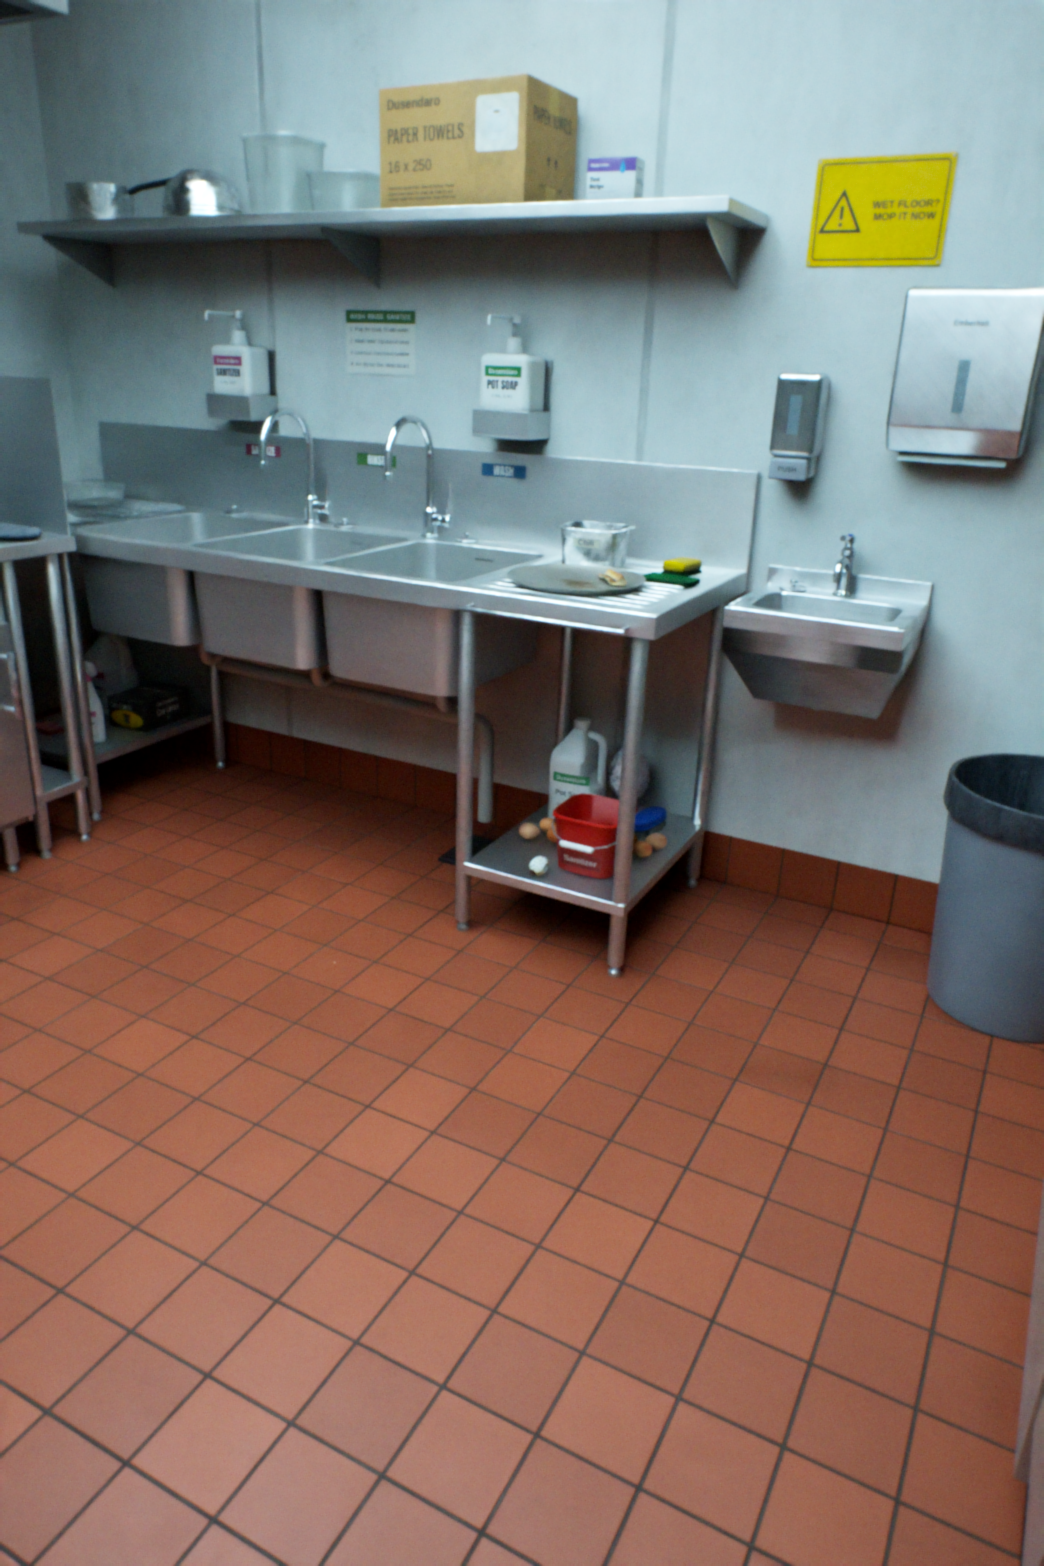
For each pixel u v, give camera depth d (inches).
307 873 120.27
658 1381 61.38
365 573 99.78
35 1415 58.13
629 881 98.48
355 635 104.55
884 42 90.01
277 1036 91.26
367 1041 91.03
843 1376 62.10
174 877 118.25
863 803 111.05
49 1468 55.40
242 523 131.93
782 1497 55.28
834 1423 59.29
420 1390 60.33
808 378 97.43
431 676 101.93
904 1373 62.42
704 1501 54.95
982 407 90.32
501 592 93.62
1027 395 88.55
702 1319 65.50
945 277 93.16
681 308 104.41
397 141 101.54
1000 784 100.88
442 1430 58.11
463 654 98.50
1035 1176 78.30
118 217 124.16
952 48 87.95
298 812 136.29
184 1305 65.17
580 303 108.93
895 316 95.90
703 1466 56.70
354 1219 72.15
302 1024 93.03
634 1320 65.26
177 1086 84.59
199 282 130.10
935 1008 98.78
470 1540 52.73
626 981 101.34
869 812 111.05
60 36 128.63
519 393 109.89
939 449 93.99
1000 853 89.09
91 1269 67.48
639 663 90.54
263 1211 72.55
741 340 102.70
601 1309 65.94
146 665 154.93
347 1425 58.20
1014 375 88.52
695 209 89.93
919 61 89.27
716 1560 52.24
